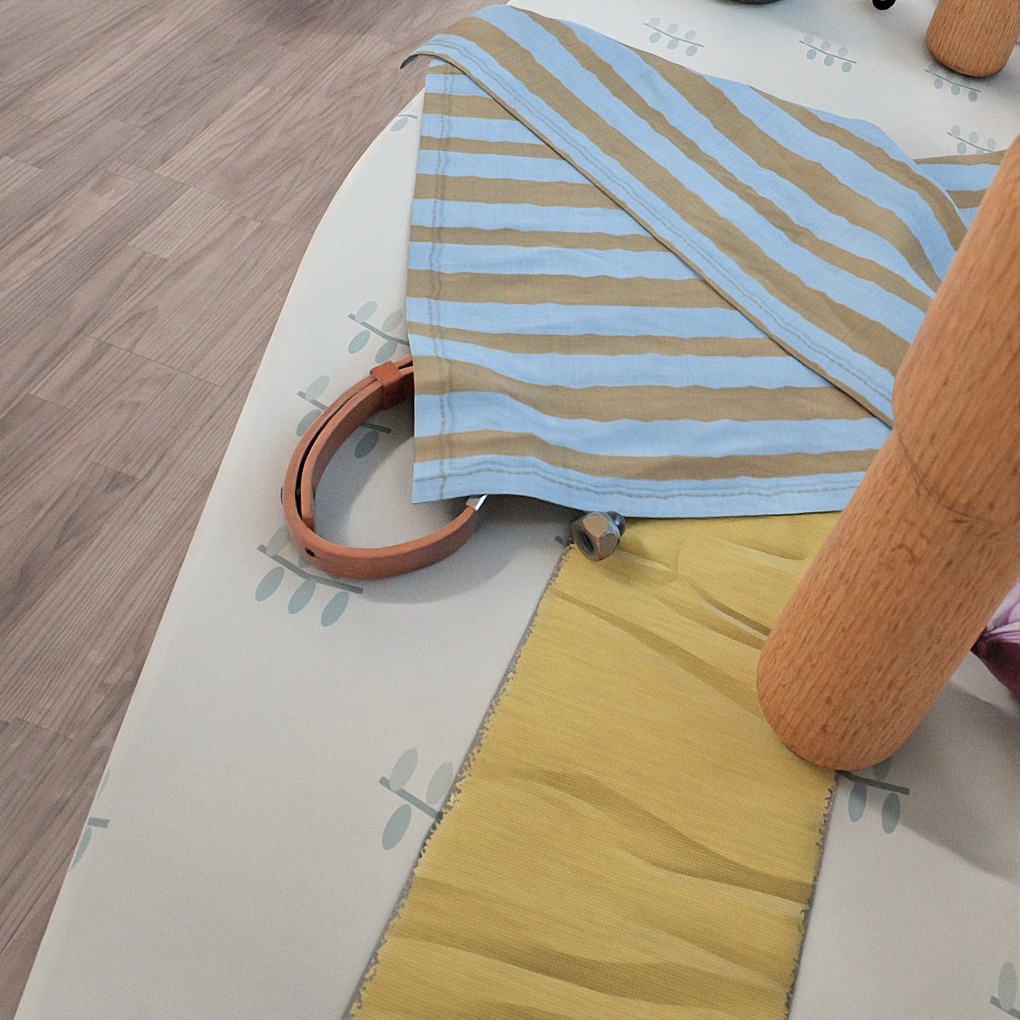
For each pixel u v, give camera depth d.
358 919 0.235
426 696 0.273
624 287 0.394
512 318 0.370
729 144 0.468
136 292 1.414
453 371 0.329
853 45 0.562
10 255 1.403
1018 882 0.278
